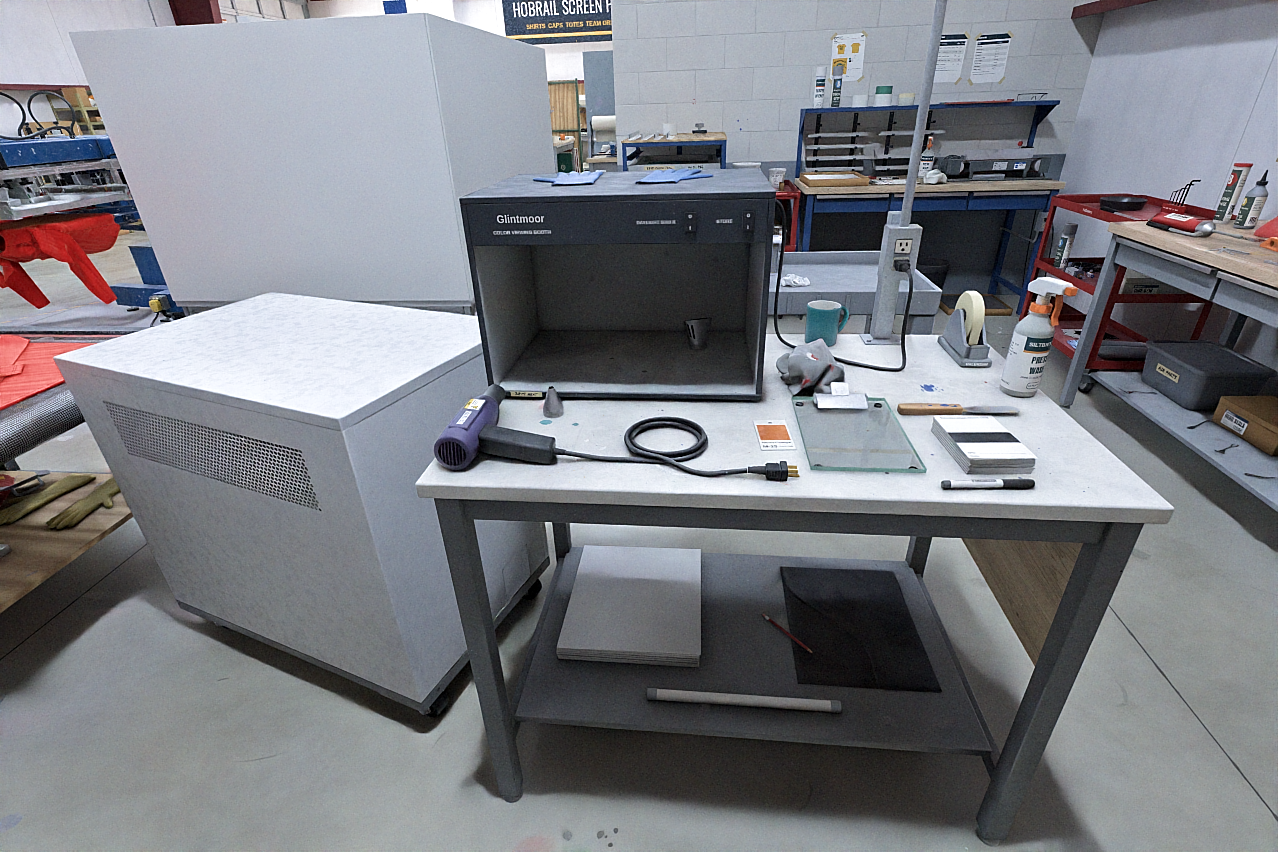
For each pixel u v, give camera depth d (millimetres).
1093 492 931
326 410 1203
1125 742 1535
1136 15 3701
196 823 1433
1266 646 1780
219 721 1673
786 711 1415
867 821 1388
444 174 1931
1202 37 3201
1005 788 1242
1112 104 3903
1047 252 4608
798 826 1384
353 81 1833
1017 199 4041
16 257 3699
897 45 4200
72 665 1863
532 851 1356
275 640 1738
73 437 3212
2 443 1463
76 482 2311
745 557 1894
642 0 4234
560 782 1492
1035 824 1371
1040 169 4085
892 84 4308
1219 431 2479
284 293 2180
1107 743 1534
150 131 1965
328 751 1584
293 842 1389
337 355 1473
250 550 1557
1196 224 2441
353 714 1679
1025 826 1368
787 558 1884
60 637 1966
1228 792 1419
